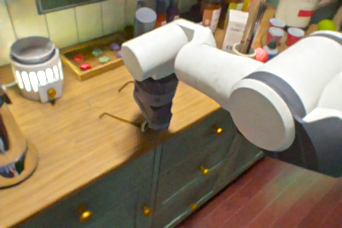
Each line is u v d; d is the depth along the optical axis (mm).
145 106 621
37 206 552
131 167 732
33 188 576
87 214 666
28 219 547
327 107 246
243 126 297
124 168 712
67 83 805
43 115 713
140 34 504
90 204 708
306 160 256
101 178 631
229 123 1005
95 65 867
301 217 1546
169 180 974
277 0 1312
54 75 724
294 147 260
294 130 249
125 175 737
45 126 690
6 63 830
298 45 299
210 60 380
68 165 622
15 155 545
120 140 686
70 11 863
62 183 591
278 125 254
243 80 270
